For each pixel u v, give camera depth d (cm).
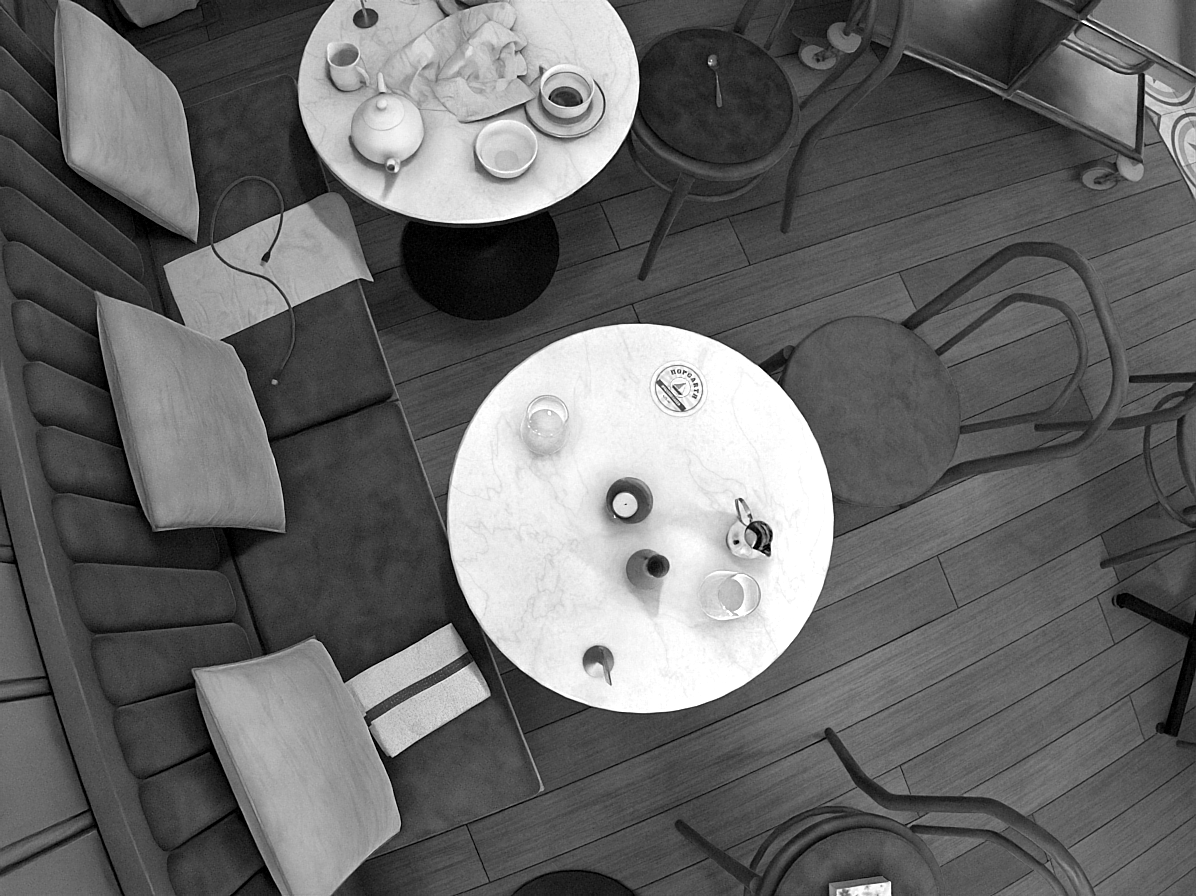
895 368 161.7
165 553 117.7
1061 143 232.9
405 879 173.9
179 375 115.3
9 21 111.3
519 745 139.4
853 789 188.5
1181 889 190.9
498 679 142.2
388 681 136.8
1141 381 213.4
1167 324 224.3
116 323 110.2
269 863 99.5
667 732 186.8
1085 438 128.8
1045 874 111.3
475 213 127.8
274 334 148.7
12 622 85.8
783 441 125.7
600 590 118.3
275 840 99.3
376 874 173.4
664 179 214.4
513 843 178.2
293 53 211.2
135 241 150.5
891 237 218.5
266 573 140.2
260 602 139.1
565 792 181.7
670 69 166.6
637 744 185.5
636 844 180.9
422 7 134.6
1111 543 208.1
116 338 109.8
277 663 116.6
